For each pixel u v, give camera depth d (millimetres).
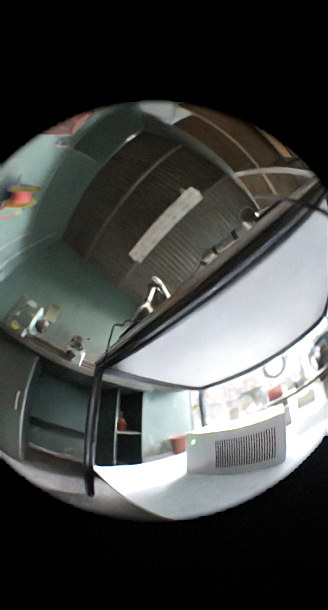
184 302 317
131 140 702
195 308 301
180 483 155
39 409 583
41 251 1449
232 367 735
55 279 1451
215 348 519
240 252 222
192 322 393
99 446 580
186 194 1069
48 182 533
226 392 5233
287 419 329
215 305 343
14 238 685
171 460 418
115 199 1447
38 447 294
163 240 1722
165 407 1454
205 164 878
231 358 617
